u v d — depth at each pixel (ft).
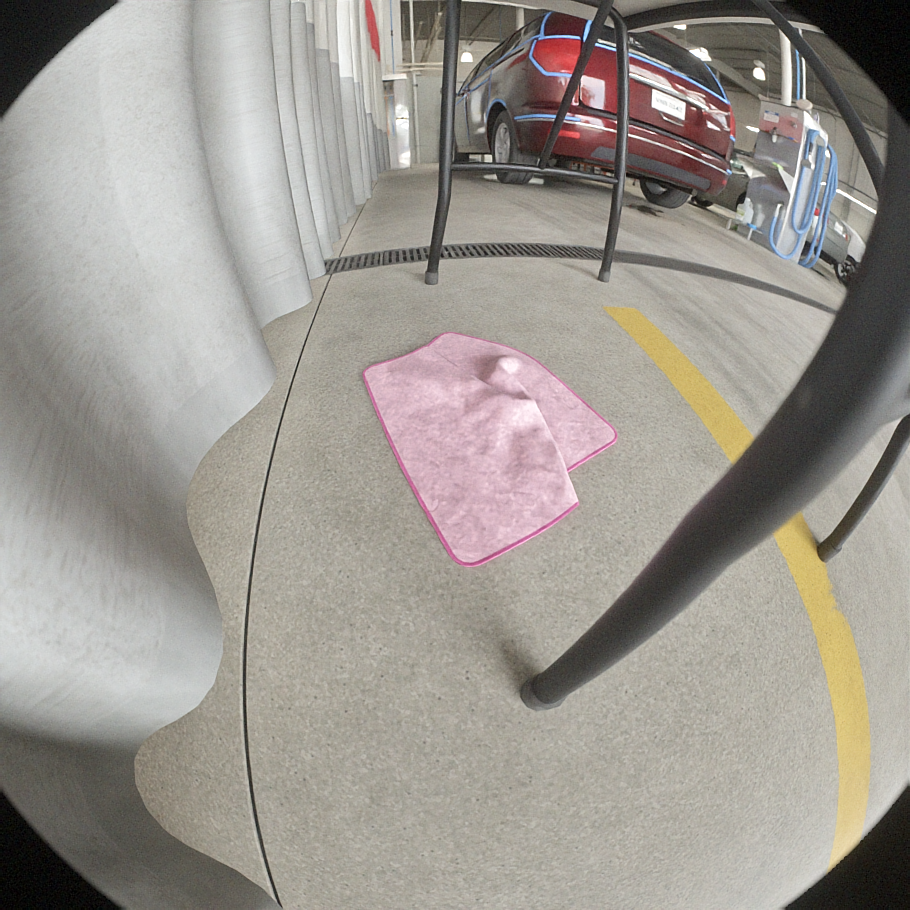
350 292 2.221
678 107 3.591
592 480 1.137
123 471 0.511
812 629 0.650
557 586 0.903
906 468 1.019
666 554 0.324
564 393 1.425
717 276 2.976
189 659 0.449
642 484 1.117
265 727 0.627
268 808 0.463
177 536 0.631
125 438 0.575
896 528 0.766
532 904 0.278
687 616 0.798
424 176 9.645
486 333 1.766
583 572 0.925
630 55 2.793
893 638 0.421
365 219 4.129
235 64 0.524
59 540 0.230
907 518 0.771
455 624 0.846
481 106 6.672
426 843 0.444
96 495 0.351
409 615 0.863
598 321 1.888
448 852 0.425
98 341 0.474
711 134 3.925
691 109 3.561
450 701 0.711
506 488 1.117
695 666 0.694
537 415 1.273
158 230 0.519
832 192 3.648
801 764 0.334
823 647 0.588
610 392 1.444
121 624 0.309
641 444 1.240
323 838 0.427
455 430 1.292
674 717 0.610
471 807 0.518
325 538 1.016
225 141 0.798
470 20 15.154
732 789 0.395
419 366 1.533
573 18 2.425
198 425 0.886
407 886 0.341
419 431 1.290
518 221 3.749
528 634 0.819
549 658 0.772
